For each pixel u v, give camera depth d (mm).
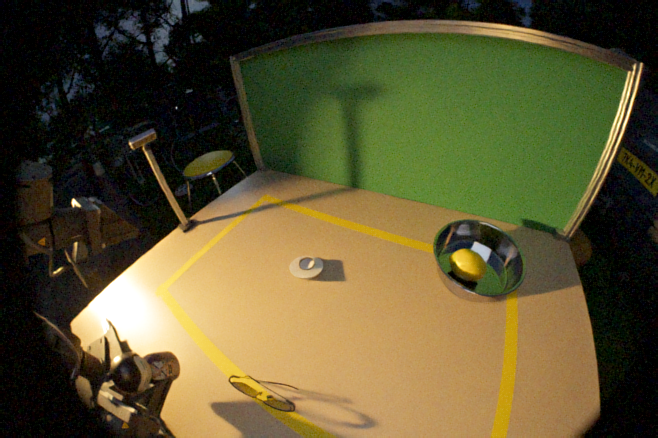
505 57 380
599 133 329
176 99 5081
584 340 259
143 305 422
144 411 157
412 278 490
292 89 719
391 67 533
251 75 764
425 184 686
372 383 308
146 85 9974
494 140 504
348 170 808
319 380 317
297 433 236
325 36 530
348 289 482
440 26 398
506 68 393
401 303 440
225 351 355
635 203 677
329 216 707
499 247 496
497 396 244
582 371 213
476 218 637
